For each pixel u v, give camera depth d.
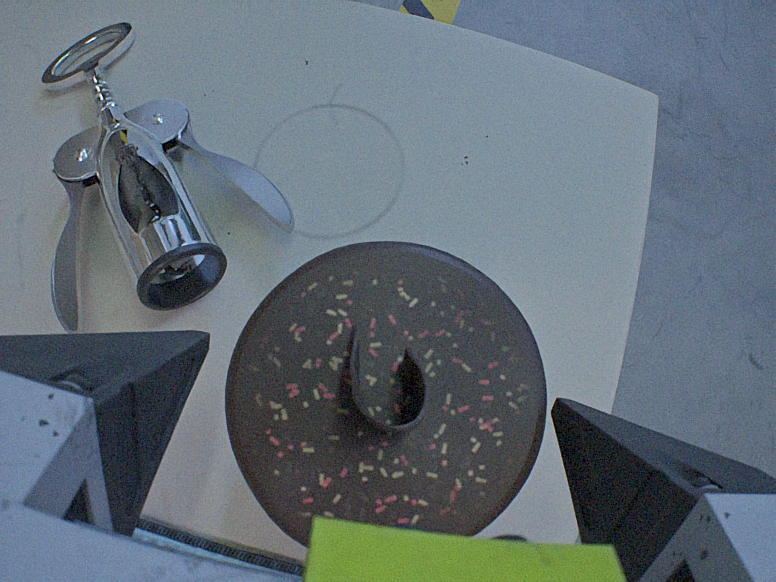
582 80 0.248
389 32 0.252
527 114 0.241
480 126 0.239
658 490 0.084
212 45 0.249
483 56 0.250
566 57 1.348
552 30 1.372
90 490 0.064
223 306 0.215
